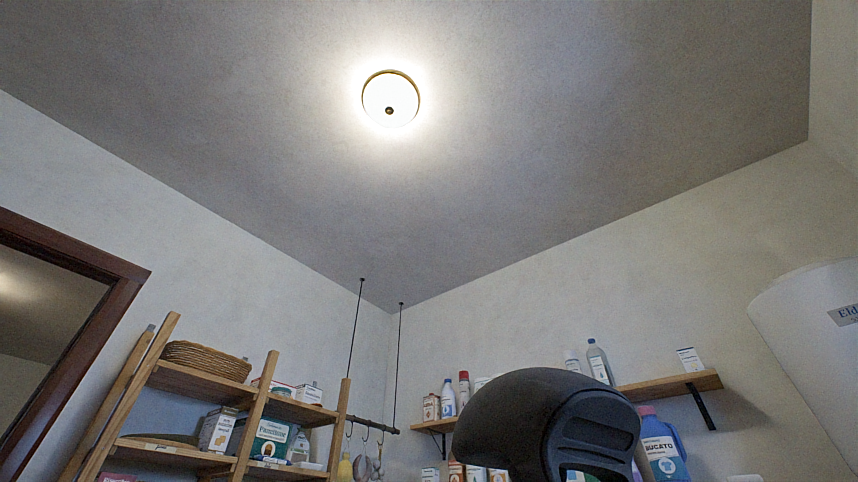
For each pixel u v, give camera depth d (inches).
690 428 54.23
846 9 43.30
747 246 61.55
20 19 51.72
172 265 70.22
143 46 54.20
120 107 62.15
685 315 62.34
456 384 86.57
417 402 91.65
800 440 46.51
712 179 71.16
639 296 69.07
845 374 36.86
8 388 150.46
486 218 81.37
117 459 52.91
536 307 82.94
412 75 56.61
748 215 63.90
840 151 57.11
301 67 56.06
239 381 64.67
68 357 52.97
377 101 56.60
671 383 52.89
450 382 83.06
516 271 92.42
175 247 72.09
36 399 49.08
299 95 59.65
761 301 45.87
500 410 9.65
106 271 61.36
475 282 100.10
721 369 55.40
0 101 59.42
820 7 46.84
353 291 107.08
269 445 62.03
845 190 56.70
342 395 74.20
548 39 52.07
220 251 79.43
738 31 50.66
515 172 71.01
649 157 67.49
